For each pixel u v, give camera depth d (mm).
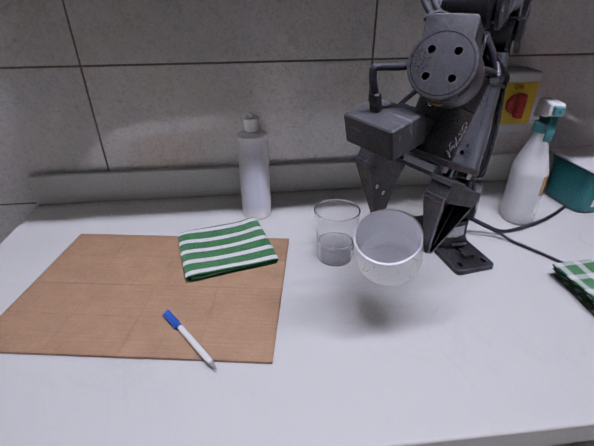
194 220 844
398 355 530
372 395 478
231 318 585
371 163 468
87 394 482
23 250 751
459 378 498
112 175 891
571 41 866
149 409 465
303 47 816
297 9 780
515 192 794
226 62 817
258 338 551
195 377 502
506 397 475
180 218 852
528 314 595
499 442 445
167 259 714
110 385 493
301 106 877
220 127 882
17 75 788
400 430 440
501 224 821
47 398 478
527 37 852
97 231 808
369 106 388
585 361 520
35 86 801
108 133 863
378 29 813
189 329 567
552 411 459
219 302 615
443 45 339
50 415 459
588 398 473
